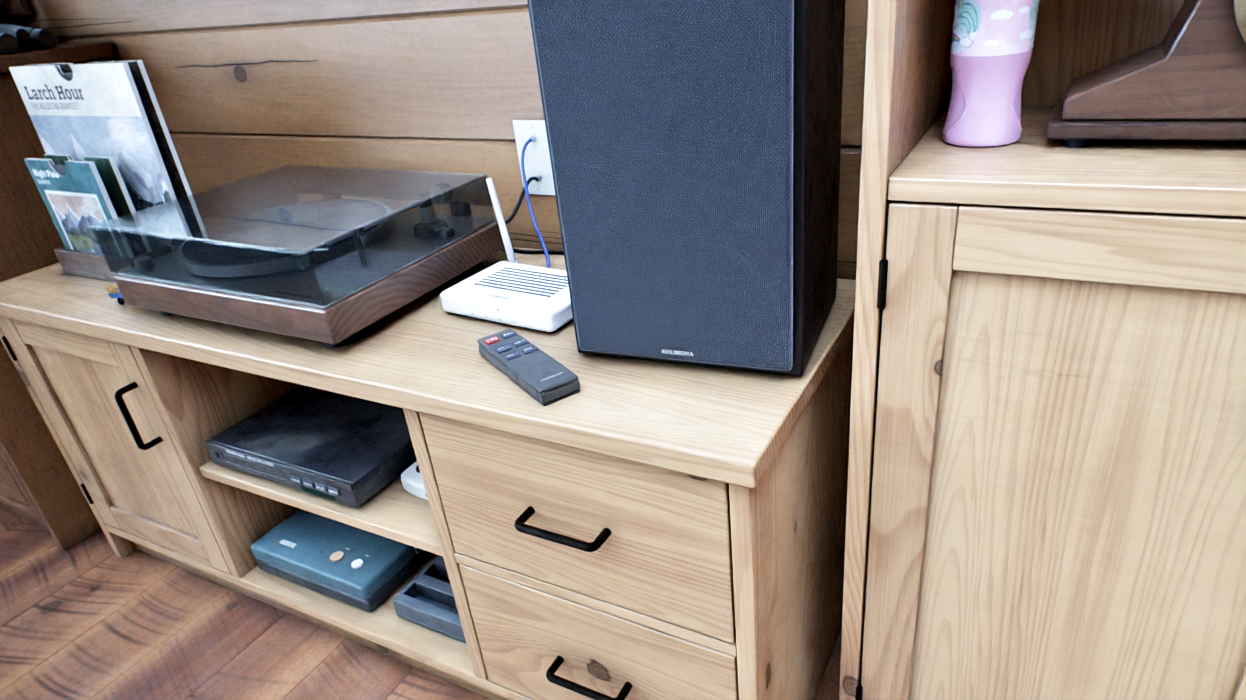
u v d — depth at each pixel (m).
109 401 1.294
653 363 0.869
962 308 0.677
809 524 0.947
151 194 1.266
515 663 1.053
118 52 1.566
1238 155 0.610
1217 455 0.635
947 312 0.679
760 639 0.825
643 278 0.802
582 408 0.796
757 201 0.718
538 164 1.202
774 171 0.699
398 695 1.218
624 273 0.808
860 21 0.905
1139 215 0.578
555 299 0.971
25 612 1.472
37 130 1.341
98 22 1.551
